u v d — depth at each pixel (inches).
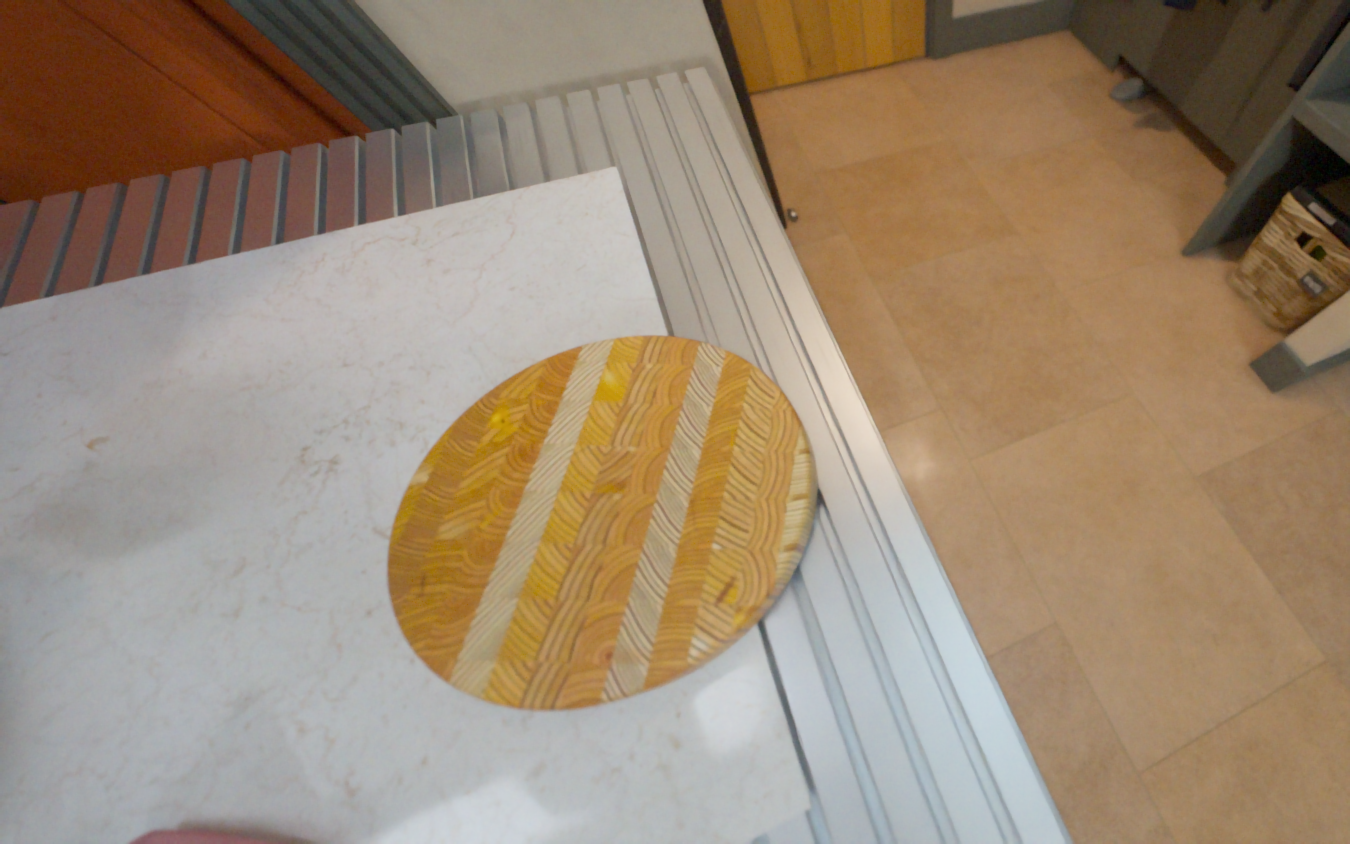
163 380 13.37
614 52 23.64
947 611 11.75
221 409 13.09
